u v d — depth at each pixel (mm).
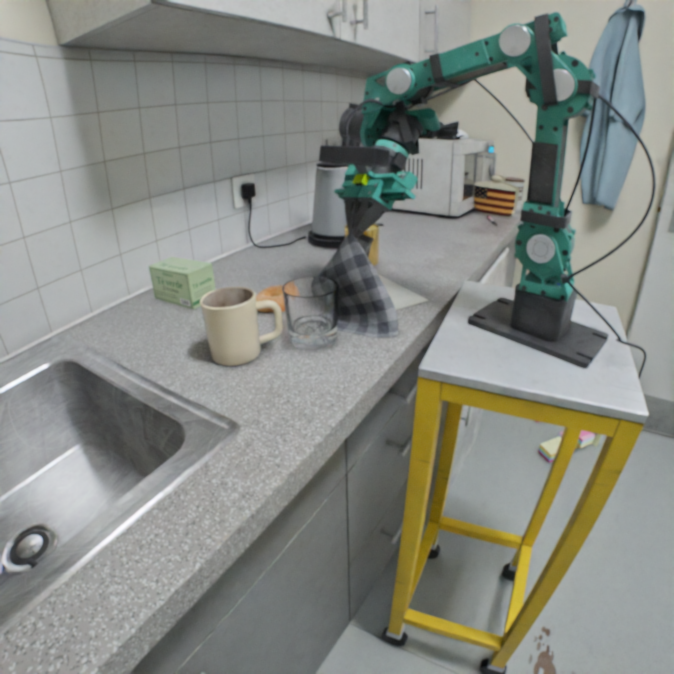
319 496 612
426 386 587
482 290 813
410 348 679
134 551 343
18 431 596
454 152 1314
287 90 1133
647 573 1130
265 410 534
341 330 716
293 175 1270
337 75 1314
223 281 941
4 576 462
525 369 565
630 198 1493
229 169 1039
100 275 802
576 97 459
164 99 806
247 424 510
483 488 1538
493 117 1647
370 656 1000
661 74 1248
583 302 763
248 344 619
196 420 512
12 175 587
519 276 1907
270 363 632
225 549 365
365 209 636
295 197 1308
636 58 1210
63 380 658
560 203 586
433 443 630
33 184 623
